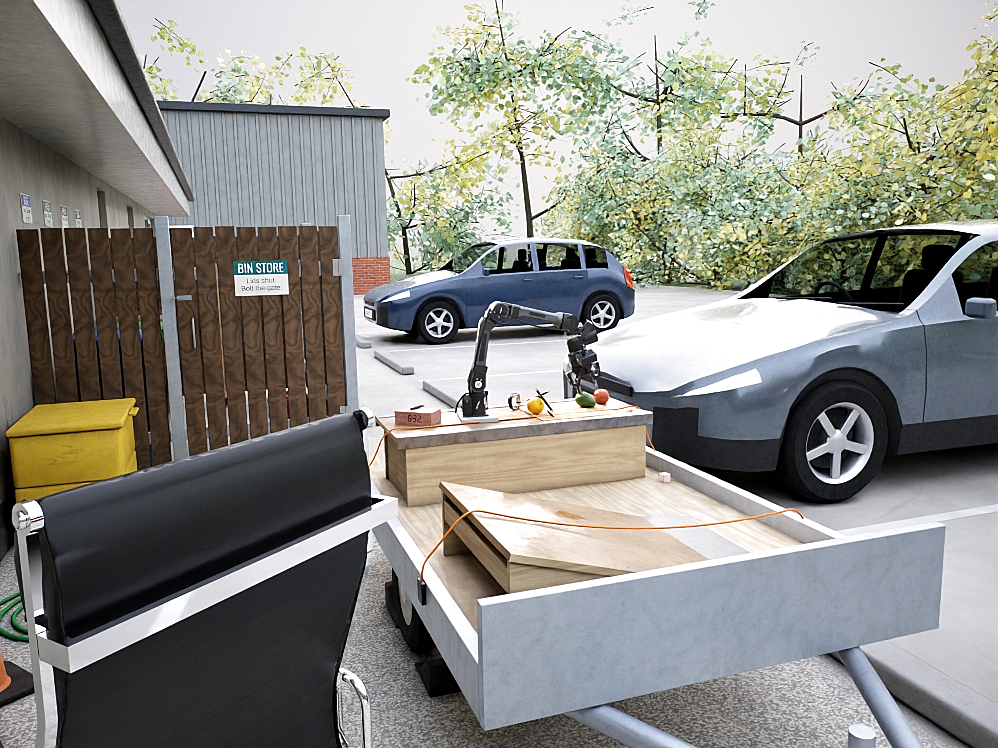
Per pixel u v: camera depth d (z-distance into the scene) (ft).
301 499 3.404
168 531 2.850
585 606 5.402
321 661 3.950
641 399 13.796
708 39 116.112
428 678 7.978
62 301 14.306
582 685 5.481
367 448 3.846
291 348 15.663
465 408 9.806
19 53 9.448
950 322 13.936
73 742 2.685
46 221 16.689
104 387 14.728
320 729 4.080
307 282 15.591
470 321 37.453
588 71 126.291
